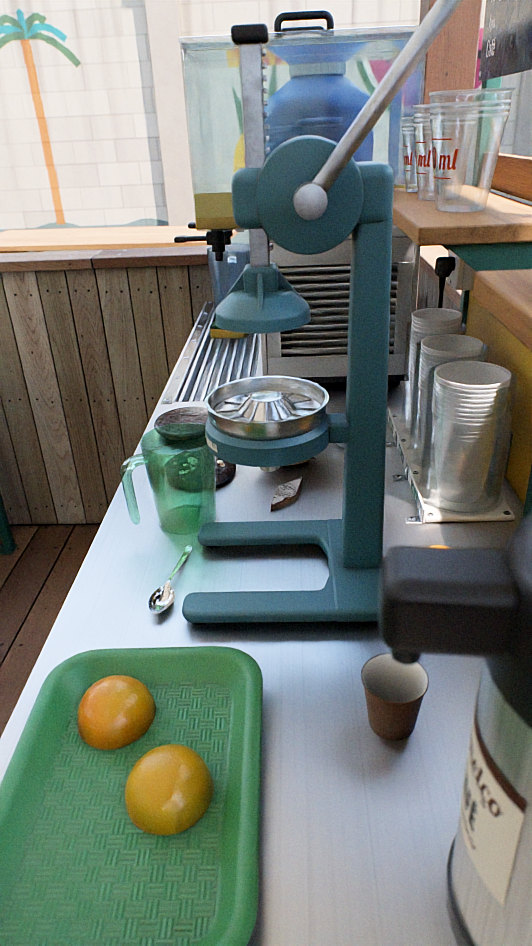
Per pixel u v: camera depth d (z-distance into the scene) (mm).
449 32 1711
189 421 1145
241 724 564
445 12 467
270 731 578
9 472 2391
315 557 807
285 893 455
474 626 298
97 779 539
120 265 2010
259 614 687
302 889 457
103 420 2282
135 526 887
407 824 496
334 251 1174
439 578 300
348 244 1168
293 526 830
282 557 809
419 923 435
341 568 746
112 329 2126
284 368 1282
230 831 485
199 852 481
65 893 459
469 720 579
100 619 720
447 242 689
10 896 458
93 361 2180
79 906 450
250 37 510
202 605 699
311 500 929
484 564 307
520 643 289
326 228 563
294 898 452
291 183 547
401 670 582
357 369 631
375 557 736
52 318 2113
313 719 587
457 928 410
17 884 465
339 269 1190
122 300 2080
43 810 516
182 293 2064
